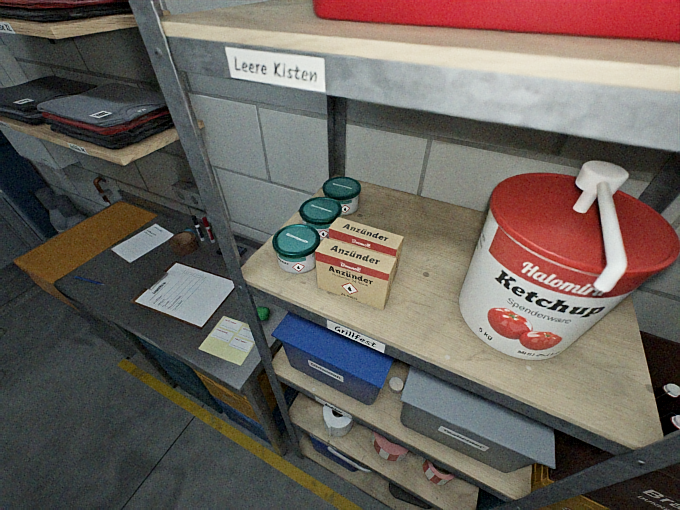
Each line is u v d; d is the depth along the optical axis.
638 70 0.186
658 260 0.329
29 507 1.399
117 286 1.169
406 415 0.714
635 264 0.325
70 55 1.100
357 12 0.301
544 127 0.225
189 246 1.274
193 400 1.737
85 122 0.842
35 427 1.638
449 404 0.641
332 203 0.683
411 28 0.282
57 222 1.910
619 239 0.267
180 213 1.428
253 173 1.051
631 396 0.434
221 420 1.661
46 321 2.117
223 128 0.983
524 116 0.226
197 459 1.532
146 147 0.860
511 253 0.380
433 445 0.742
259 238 1.283
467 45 0.226
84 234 1.388
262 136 0.933
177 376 1.537
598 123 0.209
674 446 0.357
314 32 0.267
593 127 0.212
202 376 1.257
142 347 1.475
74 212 1.827
